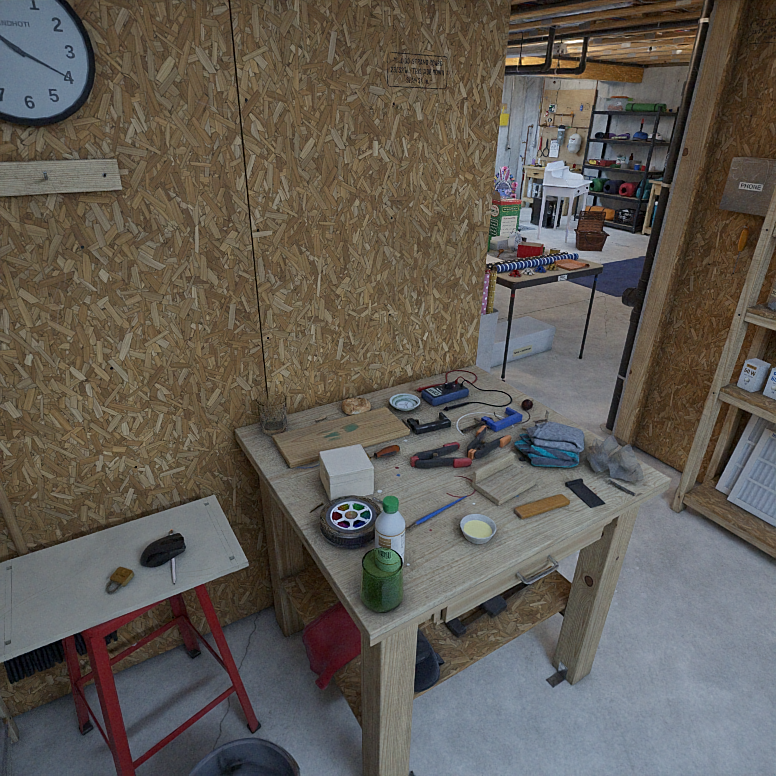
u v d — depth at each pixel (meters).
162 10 1.096
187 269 1.330
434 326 1.833
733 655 1.819
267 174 1.340
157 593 1.190
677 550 2.260
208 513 1.429
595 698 1.678
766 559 2.221
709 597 2.040
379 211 1.547
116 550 1.303
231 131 1.257
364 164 1.465
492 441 1.484
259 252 1.409
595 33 4.843
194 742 1.538
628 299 2.793
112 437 1.399
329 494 1.271
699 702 1.670
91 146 1.126
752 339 2.304
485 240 1.800
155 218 1.246
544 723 1.606
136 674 1.719
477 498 1.298
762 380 2.128
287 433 1.505
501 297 5.305
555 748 1.542
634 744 1.555
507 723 1.605
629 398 2.852
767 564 2.196
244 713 1.516
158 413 1.439
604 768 1.496
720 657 1.812
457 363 1.964
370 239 1.568
